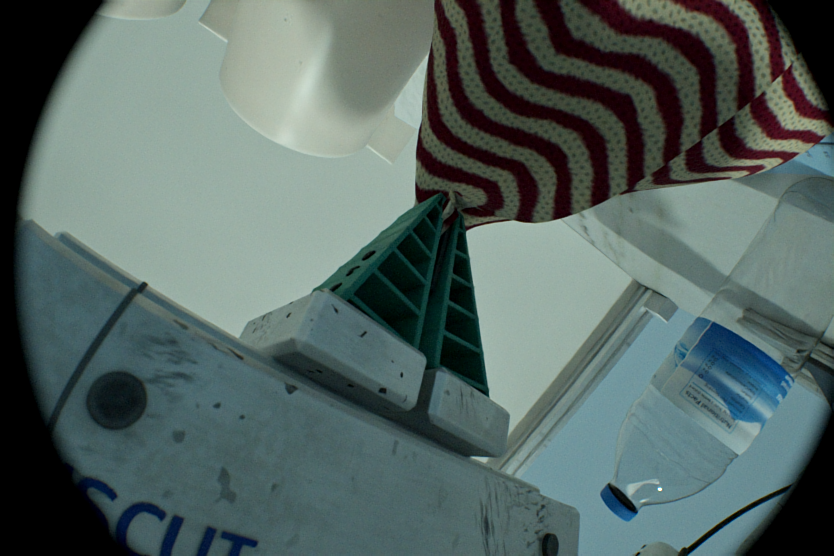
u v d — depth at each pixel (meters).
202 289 0.610
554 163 0.103
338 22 0.118
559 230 0.663
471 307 0.104
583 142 0.098
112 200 0.555
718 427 0.130
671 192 0.267
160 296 0.051
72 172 0.534
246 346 0.059
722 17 0.072
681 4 0.072
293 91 0.138
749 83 0.077
